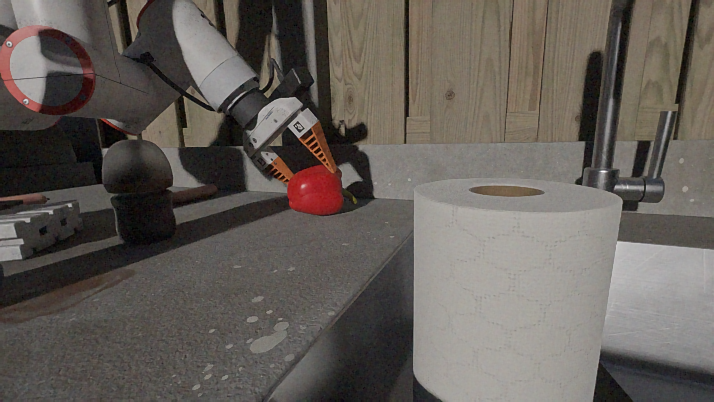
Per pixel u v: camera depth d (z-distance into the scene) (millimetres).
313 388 188
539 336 156
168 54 404
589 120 510
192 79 424
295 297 246
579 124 517
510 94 576
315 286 262
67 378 168
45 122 505
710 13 433
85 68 302
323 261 314
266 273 290
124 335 204
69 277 294
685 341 336
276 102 437
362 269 293
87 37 316
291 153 662
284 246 358
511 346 160
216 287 266
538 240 147
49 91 303
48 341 200
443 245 172
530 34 546
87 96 307
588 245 148
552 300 152
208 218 494
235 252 345
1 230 328
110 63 334
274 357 180
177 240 392
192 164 786
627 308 351
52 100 305
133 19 876
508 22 529
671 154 420
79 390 160
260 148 506
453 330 175
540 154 481
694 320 329
